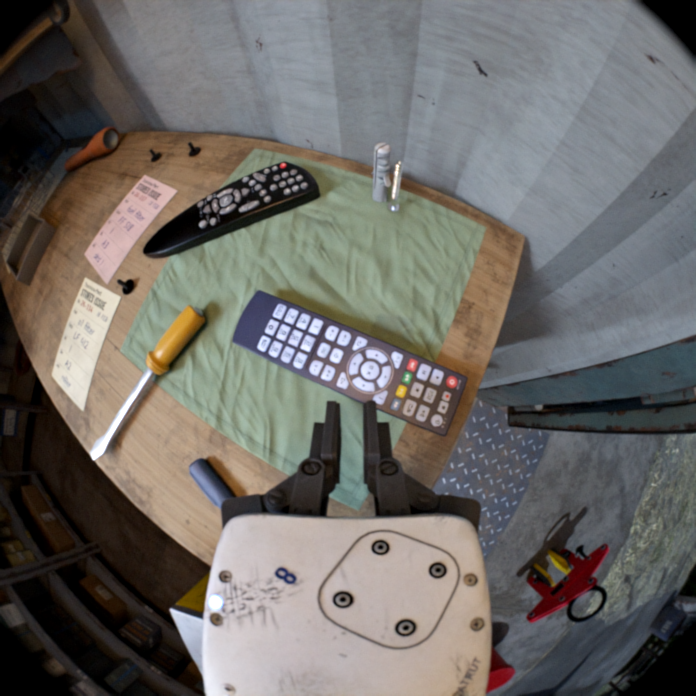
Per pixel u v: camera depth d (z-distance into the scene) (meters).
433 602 0.061
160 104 0.278
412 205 0.270
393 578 0.071
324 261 0.260
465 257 0.255
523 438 1.074
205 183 0.296
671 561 0.632
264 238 0.269
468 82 0.165
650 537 0.795
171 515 0.214
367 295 0.251
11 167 0.443
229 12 0.138
